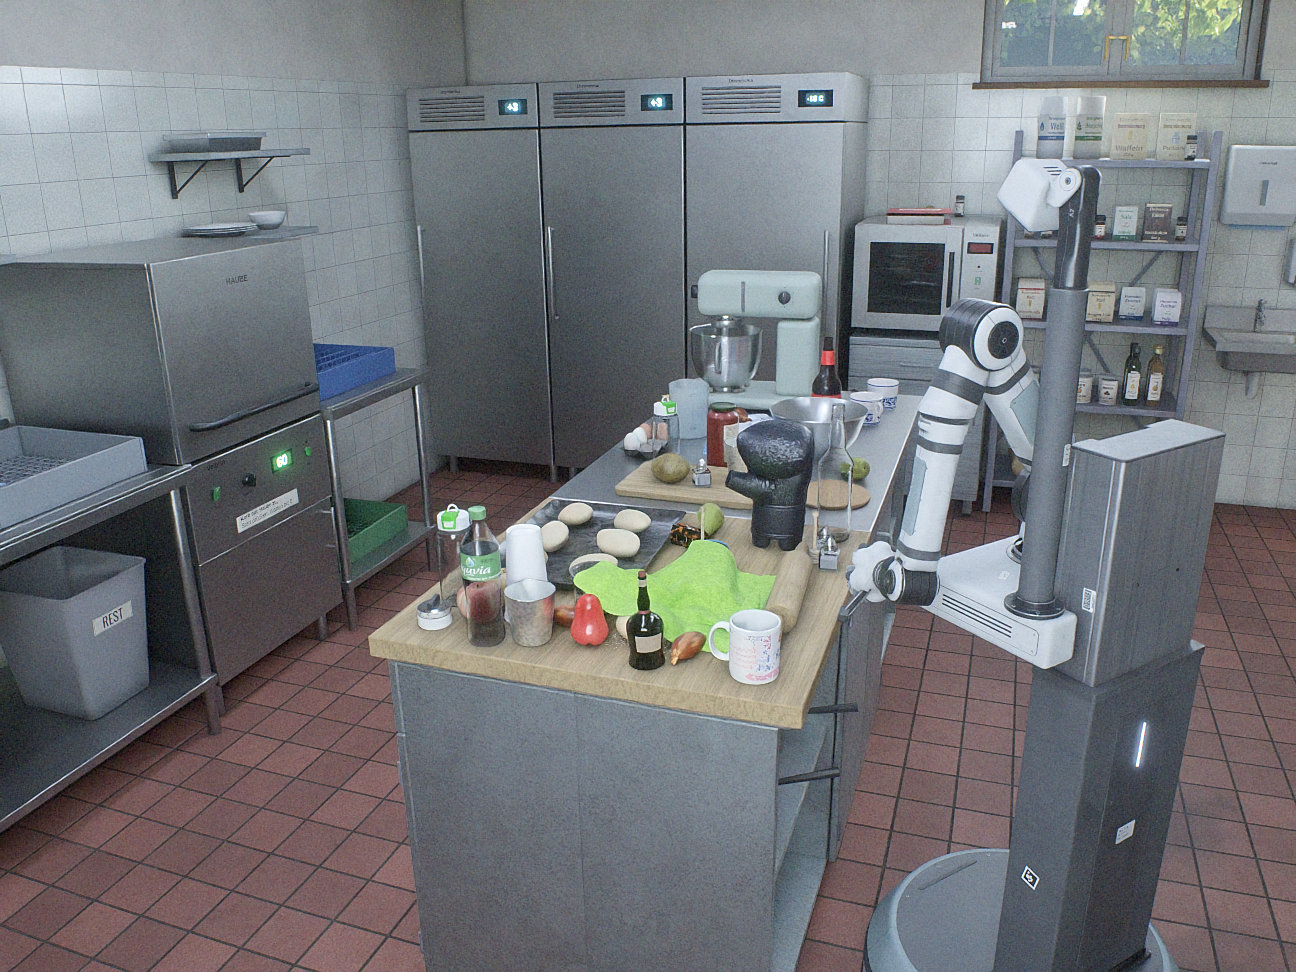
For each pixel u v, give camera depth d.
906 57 4.796
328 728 3.180
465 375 5.282
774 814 1.667
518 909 1.930
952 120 4.813
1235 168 4.362
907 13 4.734
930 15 4.704
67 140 3.232
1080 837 1.640
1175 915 2.333
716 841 1.723
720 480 2.540
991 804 2.757
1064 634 1.530
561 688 1.707
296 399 3.381
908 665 3.494
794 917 2.212
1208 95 4.422
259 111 4.060
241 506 3.176
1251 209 4.390
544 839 1.851
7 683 3.060
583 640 1.747
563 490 2.545
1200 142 4.450
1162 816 1.770
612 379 5.010
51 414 3.046
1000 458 5.143
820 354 4.626
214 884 2.502
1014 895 1.761
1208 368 4.766
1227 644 3.573
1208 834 2.603
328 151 4.499
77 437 2.935
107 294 2.825
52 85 3.156
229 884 2.502
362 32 4.642
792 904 2.250
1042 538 1.503
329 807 2.798
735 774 1.667
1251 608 3.837
